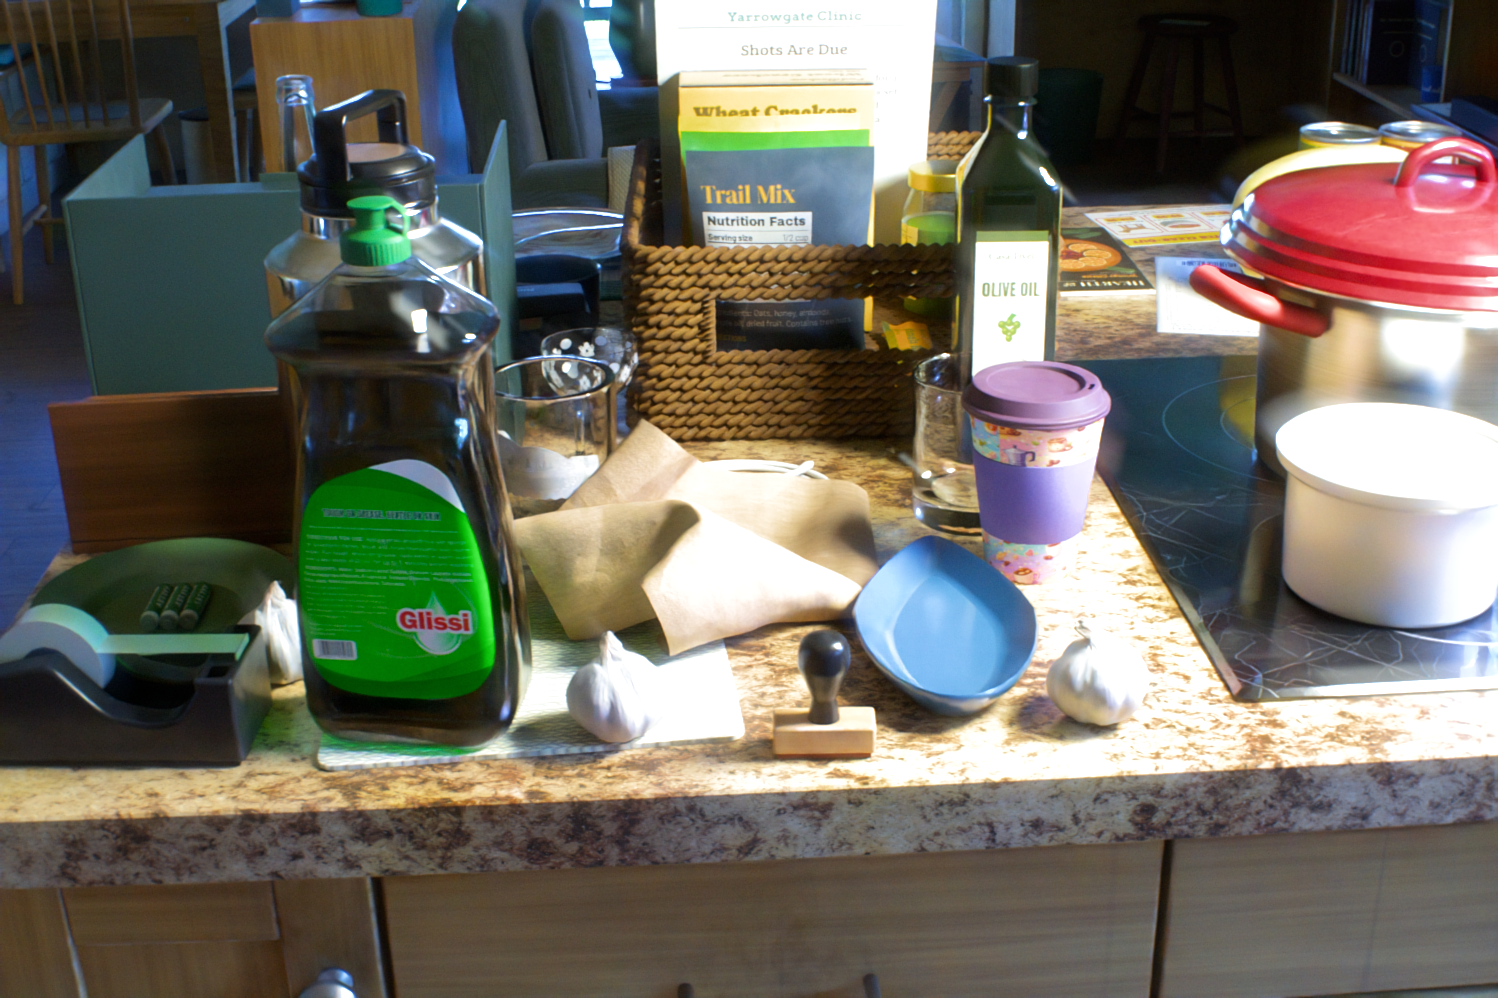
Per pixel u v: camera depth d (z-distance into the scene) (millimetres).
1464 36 4412
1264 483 1202
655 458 1097
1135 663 920
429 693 904
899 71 1479
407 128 971
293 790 890
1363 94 5001
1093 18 6181
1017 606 1019
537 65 3526
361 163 926
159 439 1120
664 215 1564
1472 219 1093
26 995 939
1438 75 4769
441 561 875
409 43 3165
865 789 887
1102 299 1591
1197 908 957
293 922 930
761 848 897
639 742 920
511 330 1344
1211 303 1575
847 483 1184
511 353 1336
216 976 949
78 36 4840
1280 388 1184
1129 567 1101
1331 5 5854
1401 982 985
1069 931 958
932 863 936
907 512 1182
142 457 1124
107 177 1255
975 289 1174
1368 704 946
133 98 4646
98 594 1068
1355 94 5248
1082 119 5913
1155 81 6277
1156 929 986
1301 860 949
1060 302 1585
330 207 926
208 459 1128
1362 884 957
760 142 1326
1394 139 1665
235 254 1185
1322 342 1137
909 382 1282
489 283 1202
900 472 1243
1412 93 4926
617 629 1018
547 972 950
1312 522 1016
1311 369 1151
